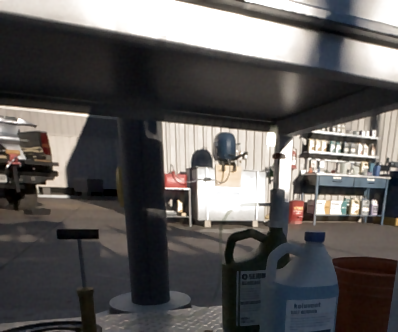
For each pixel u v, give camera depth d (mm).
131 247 1361
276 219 997
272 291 772
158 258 1384
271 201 989
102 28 396
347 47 500
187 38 428
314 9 449
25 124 5664
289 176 1164
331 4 466
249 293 984
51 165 6402
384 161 7597
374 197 7761
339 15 462
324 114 888
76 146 13471
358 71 515
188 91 822
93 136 13574
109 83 782
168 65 650
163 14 413
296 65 484
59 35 536
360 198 7647
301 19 456
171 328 1036
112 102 963
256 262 971
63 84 804
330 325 800
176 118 1049
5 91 889
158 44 429
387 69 531
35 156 6400
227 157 5426
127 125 1227
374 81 538
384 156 7562
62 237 729
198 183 5405
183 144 6089
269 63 479
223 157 5422
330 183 6578
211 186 5487
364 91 745
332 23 464
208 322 1093
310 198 7227
